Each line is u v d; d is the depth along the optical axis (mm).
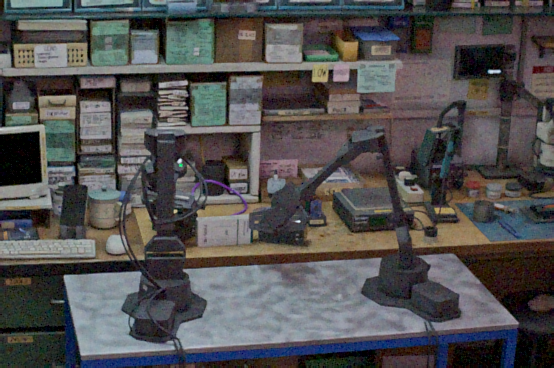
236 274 3506
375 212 3801
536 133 3908
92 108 3882
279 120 3988
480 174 4322
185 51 3841
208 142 4165
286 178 4113
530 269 4491
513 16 4248
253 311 3286
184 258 3246
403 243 3322
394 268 3356
